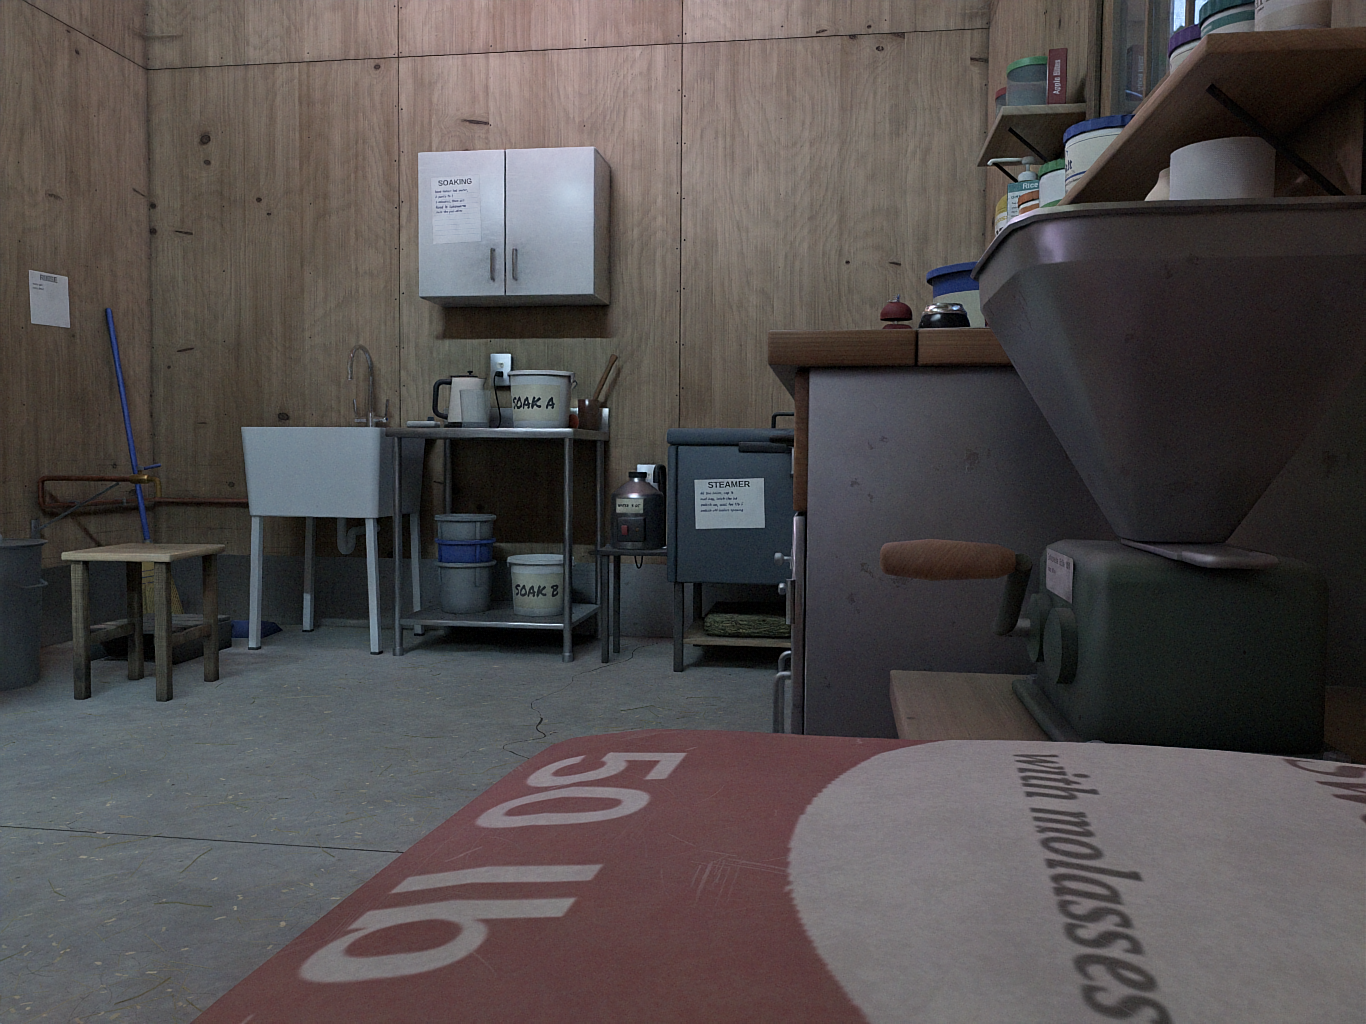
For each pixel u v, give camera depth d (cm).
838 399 113.6
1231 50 105.4
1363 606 107.0
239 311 453.5
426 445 444.1
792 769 40.0
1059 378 78.6
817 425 114.1
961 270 177.9
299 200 447.1
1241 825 32.7
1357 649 107.2
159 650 314.1
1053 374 79.6
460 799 228.0
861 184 413.0
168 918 168.6
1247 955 24.2
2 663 326.5
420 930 27.9
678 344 426.6
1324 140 122.7
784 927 25.8
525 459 438.1
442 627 446.6
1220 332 71.6
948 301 181.9
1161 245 69.5
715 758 42.3
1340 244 67.9
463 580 401.3
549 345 434.3
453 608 403.0
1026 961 23.7
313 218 446.6
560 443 435.6
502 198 405.0
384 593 449.6
